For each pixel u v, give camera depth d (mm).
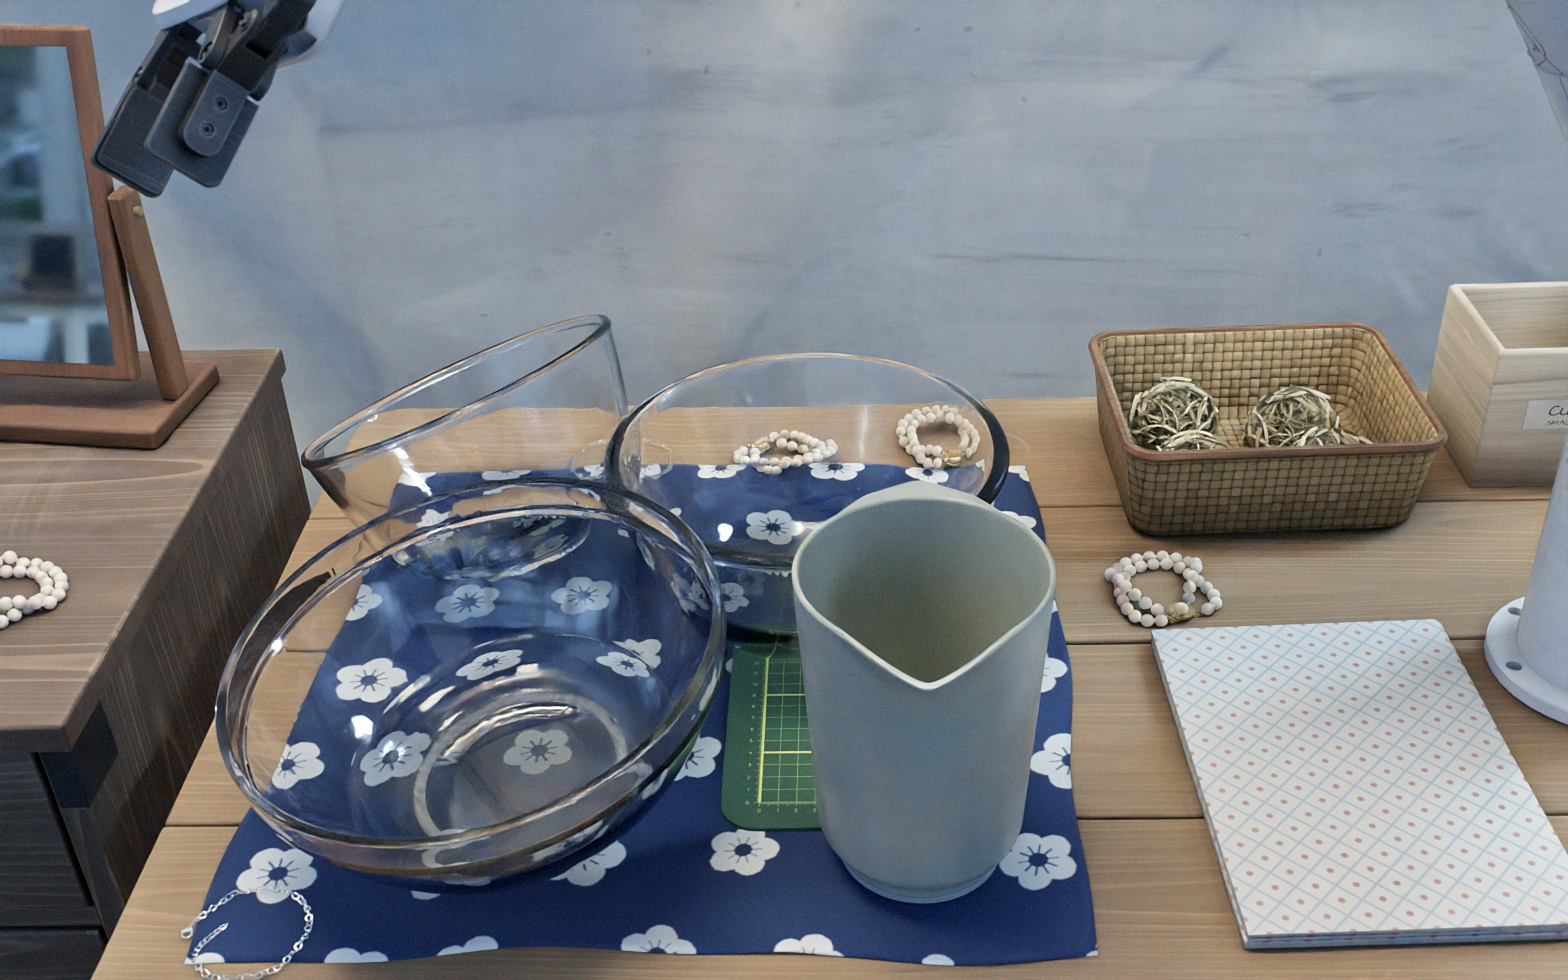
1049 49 1267
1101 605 1050
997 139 1308
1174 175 1300
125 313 1113
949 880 823
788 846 885
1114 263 1347
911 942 827
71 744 908
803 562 798
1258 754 914
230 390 1200
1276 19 1230
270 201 1328
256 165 1311
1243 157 1286
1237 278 1339
